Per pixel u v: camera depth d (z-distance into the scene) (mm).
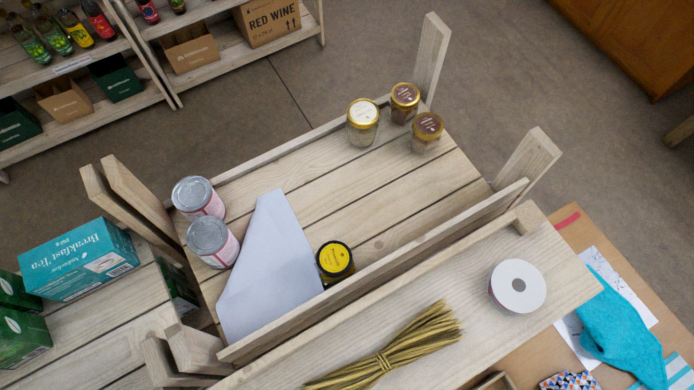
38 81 1918
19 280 787
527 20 2777
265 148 2381
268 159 945
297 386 621
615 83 2554
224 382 599
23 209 2235
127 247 827
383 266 705
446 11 2817
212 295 829
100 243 760
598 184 2270
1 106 2101
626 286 1146
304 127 2438
